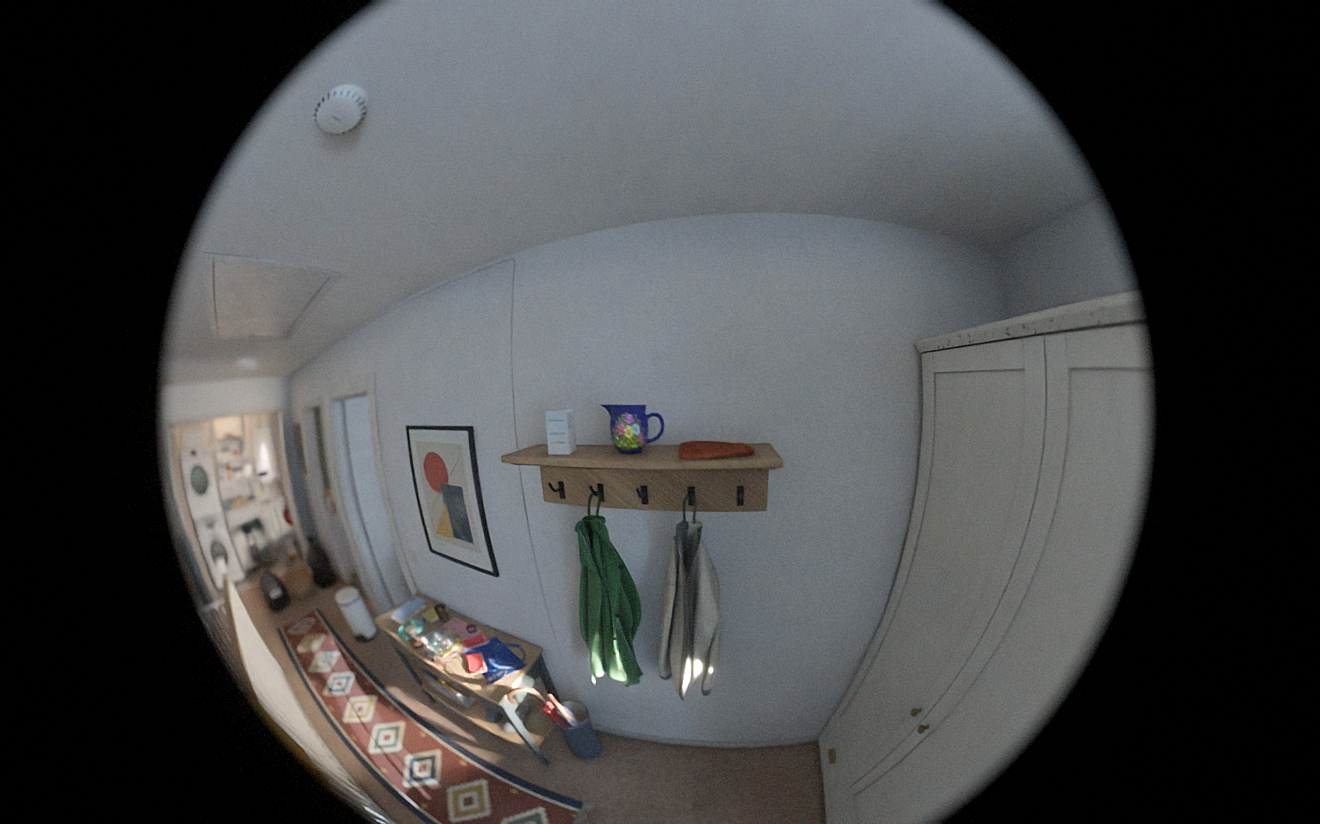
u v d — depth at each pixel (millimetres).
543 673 1043
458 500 1087
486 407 1019
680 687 773
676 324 850
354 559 1576
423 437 1110
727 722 936
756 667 883
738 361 823
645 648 972
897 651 575
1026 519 242
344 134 165
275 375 1557
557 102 328
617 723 1076
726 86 306
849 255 717
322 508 1773
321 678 572
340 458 1472
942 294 646
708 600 749
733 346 822
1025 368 269
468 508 1076
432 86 188
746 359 818
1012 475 309
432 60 133
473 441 1036
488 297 985
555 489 914
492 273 975
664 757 911
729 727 937
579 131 420
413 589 1299
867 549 772
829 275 740
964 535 443
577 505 967
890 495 746
